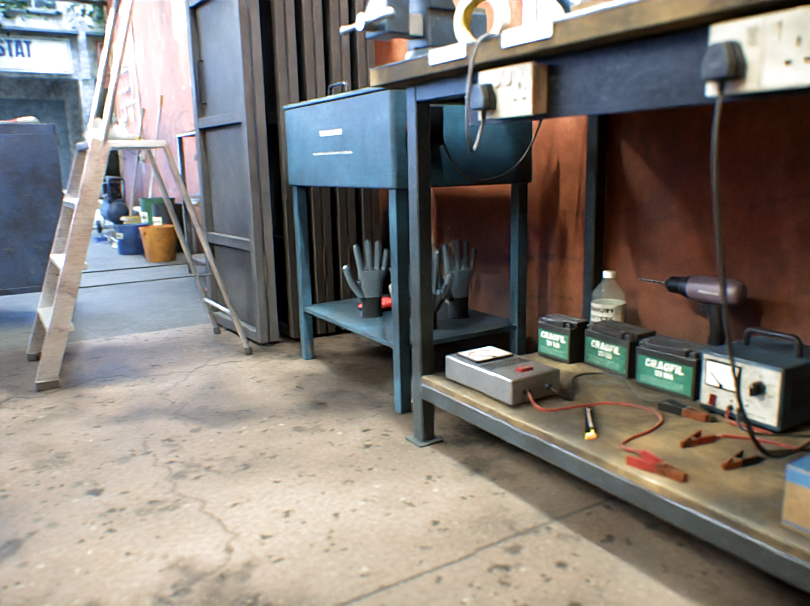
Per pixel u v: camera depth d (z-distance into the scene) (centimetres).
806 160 145.6
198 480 153.8
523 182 200.5
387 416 190.2
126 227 560.8
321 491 147.3
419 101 153.5
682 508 105.6
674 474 109.6
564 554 121.7
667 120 173.3
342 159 200.5
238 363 245.0
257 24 246.1
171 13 551.6
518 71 118.4
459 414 154.7
